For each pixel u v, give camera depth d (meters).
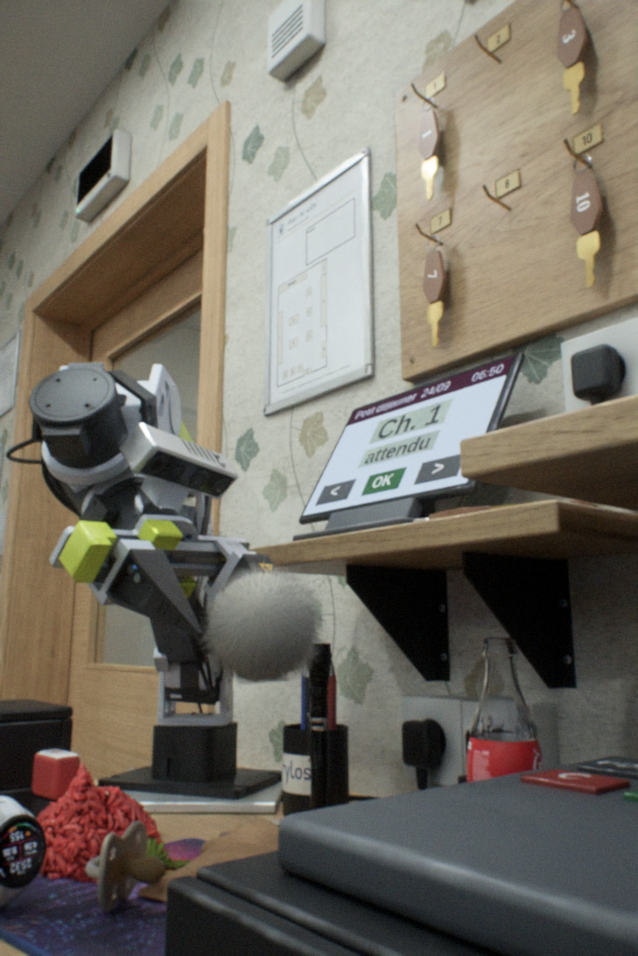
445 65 0.910
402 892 0.229
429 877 0.222
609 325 0.709
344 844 0.252
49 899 0.512
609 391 0.639
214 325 1.278
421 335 0.878
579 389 0.652
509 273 0.789
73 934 0.451
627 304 0.691
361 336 0.984
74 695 1.949
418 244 0.904
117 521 0.518
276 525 1.081
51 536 2.035
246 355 1.209
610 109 0.720
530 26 0.813
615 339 0.660
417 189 0.919
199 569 0.529
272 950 0.225
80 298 2.013
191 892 0.265
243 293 1.243
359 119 1.059
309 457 1.043
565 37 0.750
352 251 1.024
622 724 0.647
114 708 1.761
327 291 1.055
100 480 0.522
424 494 0.700
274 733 1.019
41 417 0.489
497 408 0.705
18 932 0.455
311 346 1.067
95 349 2.166
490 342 0.796
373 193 1.012
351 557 0.693
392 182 0.985
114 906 0.492
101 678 1.838
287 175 1.187
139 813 0.624
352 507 0.777
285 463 1.085
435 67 0.923
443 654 0.806
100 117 1.917
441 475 0.697
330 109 1.119
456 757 0.732
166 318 1.835
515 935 0.197
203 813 0.778
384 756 0.857
